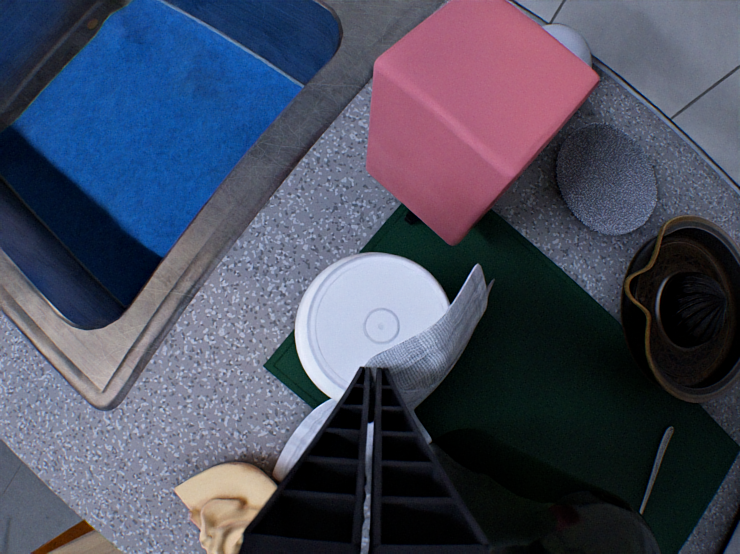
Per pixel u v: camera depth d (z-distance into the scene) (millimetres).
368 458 215
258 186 366
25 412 328
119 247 519
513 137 190
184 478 332
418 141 223
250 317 355
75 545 479
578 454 351
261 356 351
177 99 550
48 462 323
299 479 111
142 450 333
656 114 426
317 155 377
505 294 368
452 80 193
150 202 531
